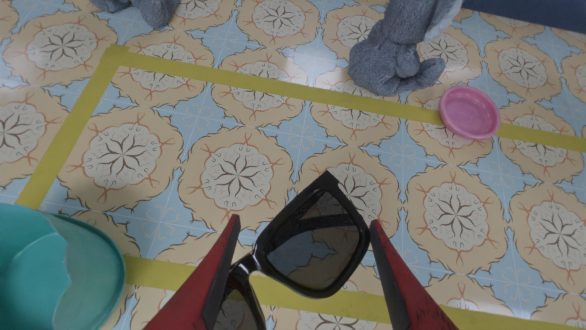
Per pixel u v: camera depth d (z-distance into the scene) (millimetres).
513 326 390
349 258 146
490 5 815
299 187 436
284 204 423
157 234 386
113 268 338
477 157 495
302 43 555
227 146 450
